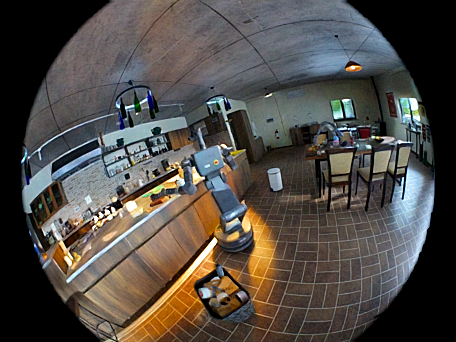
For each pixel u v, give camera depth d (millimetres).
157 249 1110
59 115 498
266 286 917
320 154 1592
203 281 770
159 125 4242
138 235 975
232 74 2558
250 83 3487
